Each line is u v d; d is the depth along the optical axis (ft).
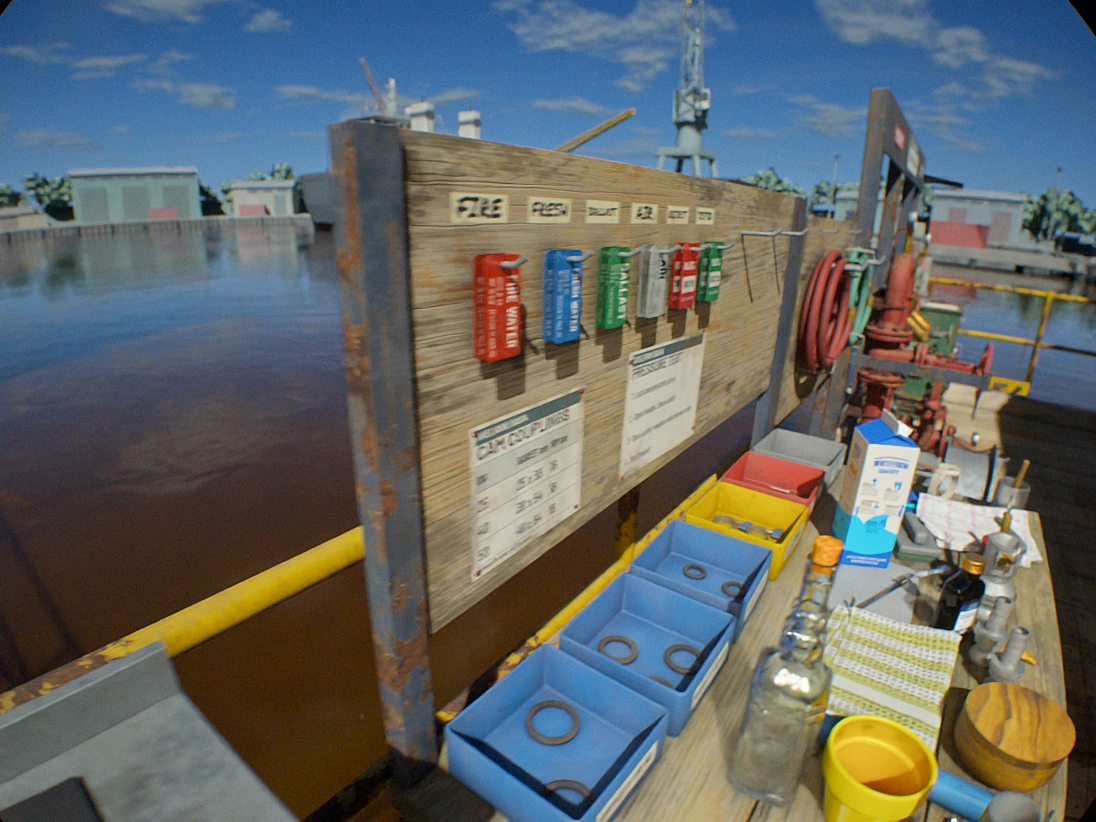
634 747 2.036
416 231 1.416
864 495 3.007
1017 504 3.499
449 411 1.655
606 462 2.539
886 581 3.002
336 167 1.247
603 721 2.147
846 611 2.672
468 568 1.895
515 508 2.036
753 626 2.697
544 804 1.603
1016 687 1.962
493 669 3.408
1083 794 4.219
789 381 5.216
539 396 2.006
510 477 1.969
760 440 4.723
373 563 1.587
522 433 1.968
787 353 4.959
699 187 2.694
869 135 6.901
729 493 3.656
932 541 3.245
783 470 4.037
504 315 1.627
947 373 7.087
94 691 1.019
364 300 1.309
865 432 3.044
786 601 2.877
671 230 2.551
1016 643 2.105
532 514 2.136
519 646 3.600
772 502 3.493
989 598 2.627
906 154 8.958
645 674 2.387
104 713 1.040
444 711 3.094
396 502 1.530
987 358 7.045
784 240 4.058
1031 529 3.522
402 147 1.324
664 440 3.024
